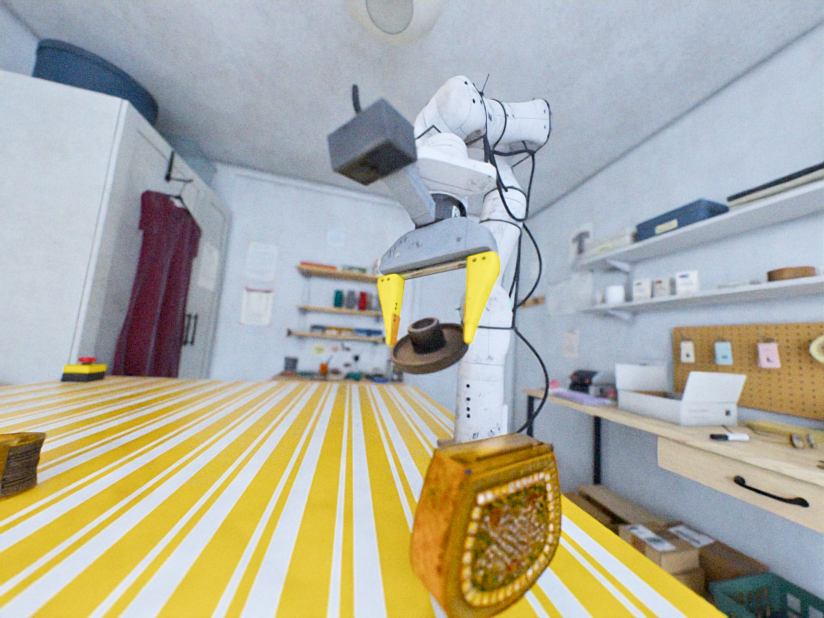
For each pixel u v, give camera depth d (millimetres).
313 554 258
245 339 2043
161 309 1329
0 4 1122
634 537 1011
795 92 1040
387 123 200
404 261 313
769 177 1085
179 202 1379
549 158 1789
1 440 327
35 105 1019
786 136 1051
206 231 1765
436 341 268
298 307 1945
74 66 1108
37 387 779
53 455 405
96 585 212
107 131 1070
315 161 1998
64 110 1040
